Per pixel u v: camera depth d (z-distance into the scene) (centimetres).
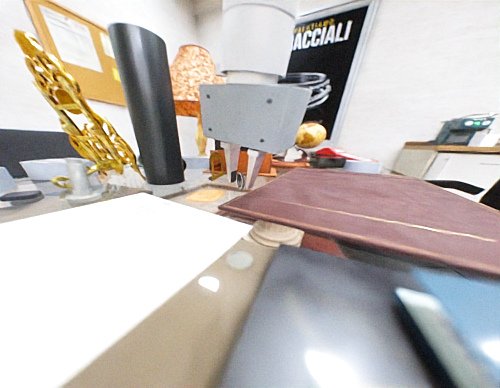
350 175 47.9
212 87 20.2
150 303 8.7
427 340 6.9
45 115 98.7
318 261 11.5
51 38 92.7
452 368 5.8
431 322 7.4
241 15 13.7
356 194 28.7
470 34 104.2
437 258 12.2
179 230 15.9
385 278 10.2
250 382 5.6
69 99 25.5
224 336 8.6
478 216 20.7
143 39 22.1
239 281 12.0
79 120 112.2
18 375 5.9
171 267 11.3
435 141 116.7
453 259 12.1
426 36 111.7
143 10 127.6
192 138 206.2
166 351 7.9
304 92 17.3
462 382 5.5
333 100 146.9
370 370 6.0
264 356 6.3
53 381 5.8
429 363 6.2
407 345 6.7
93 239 14.2
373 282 9.9
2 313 8.0
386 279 10.1
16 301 8.6
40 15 87.7
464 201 26.6
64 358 6.4
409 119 131.7
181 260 12.0
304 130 74.7
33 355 6.5
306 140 75.9
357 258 43.6
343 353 6.4
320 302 8.5
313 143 76.8
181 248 13.3
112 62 118.6
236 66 16.1
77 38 101.1
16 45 84.4
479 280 32.5
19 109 90.2
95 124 27.0
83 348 6.8
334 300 8.6
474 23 102.0
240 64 15.9
